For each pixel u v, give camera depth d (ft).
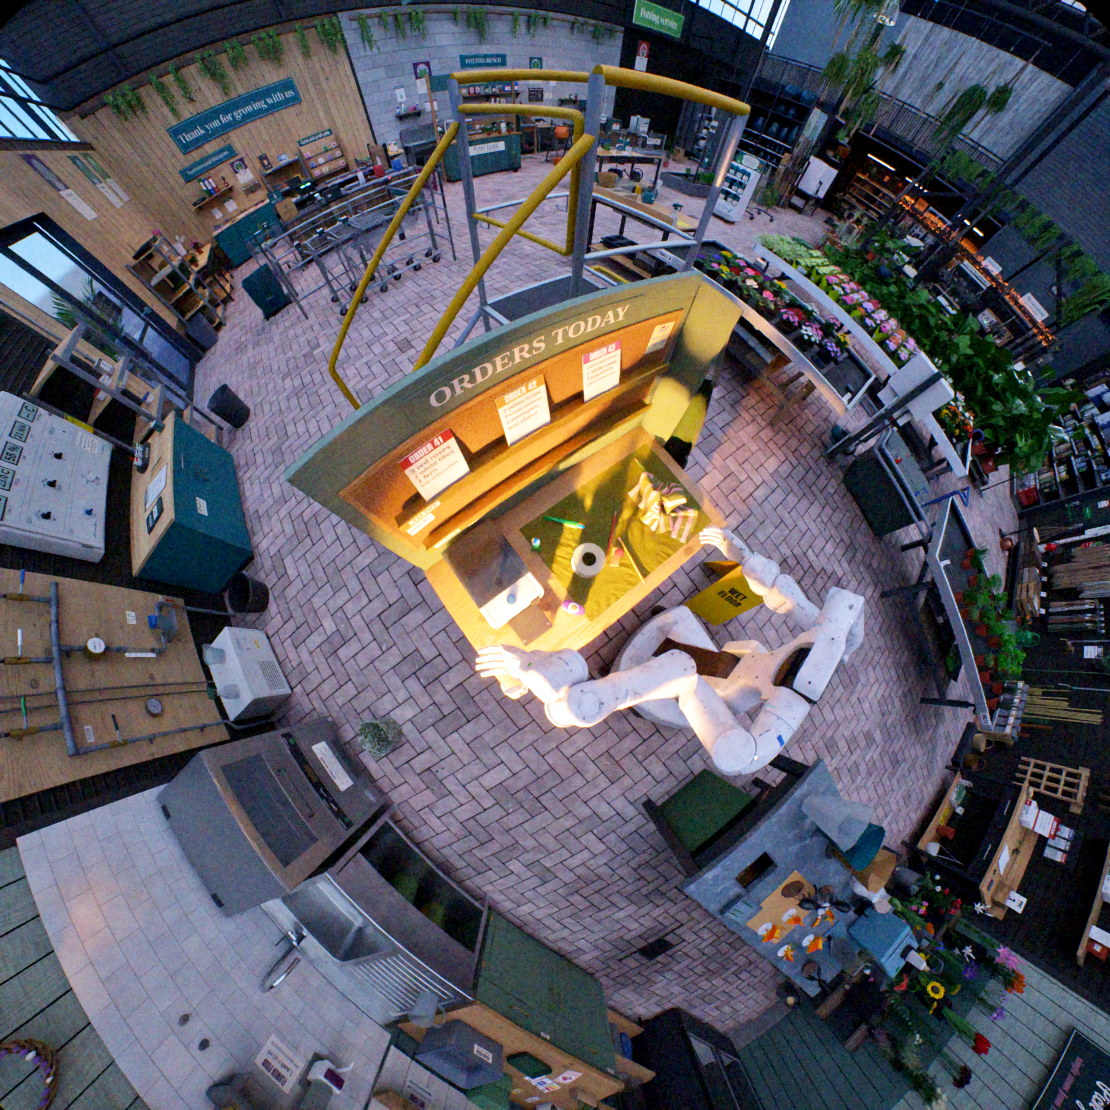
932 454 8.291
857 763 5.697
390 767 5.630
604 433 2.936
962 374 6.677
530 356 1.645
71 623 1.676
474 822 5.462
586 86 9.857
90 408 2.536
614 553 3.243
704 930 4.679
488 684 6.097
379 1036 1.506
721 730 1.954
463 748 5.813
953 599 4.042
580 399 2.356
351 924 2.898
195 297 6.574
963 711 5.868
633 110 12.676
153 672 2.910
